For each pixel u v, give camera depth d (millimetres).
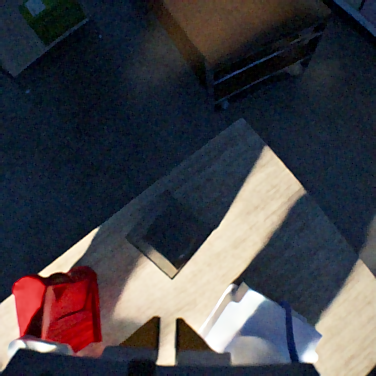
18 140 1572
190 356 127
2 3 1673
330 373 337
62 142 1530
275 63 1312
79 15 1476
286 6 1060
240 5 1083
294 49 1319
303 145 1374
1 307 409
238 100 1433
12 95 1655
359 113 1376
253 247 389
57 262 416
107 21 1693
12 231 1451
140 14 1674
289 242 385
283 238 387
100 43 1656
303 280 371
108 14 1707
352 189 1298
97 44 1657
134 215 418
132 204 422
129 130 1497
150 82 1548
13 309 407
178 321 163
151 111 1507
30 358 104
